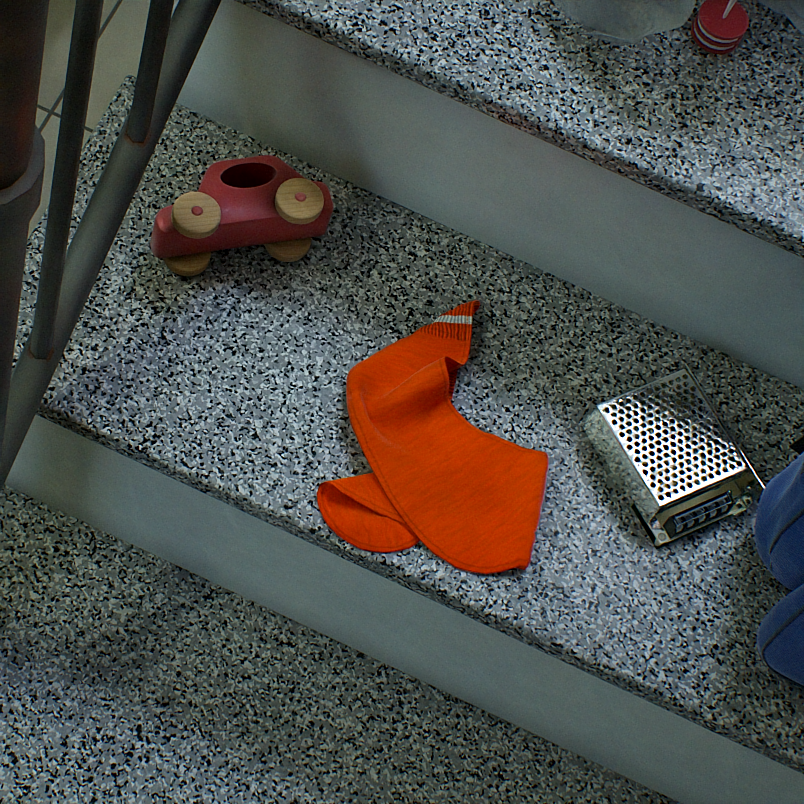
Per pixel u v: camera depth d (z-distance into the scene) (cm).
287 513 157.2
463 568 157.2
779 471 165.0
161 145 170.0
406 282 167.7
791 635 149.1
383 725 170.2
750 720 155.3
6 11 98.1
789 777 160.5
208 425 159.5
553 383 165.6
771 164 155.4
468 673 168.1
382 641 169.7
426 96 159.3
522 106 154.4
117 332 161.9
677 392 162.6
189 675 169.7
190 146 170.4
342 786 167.5
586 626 156.8
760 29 160.9
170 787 165.4
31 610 170.2
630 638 156.8
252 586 171.3
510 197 164.6
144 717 167.6
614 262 165.7
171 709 168.2
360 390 160.9
